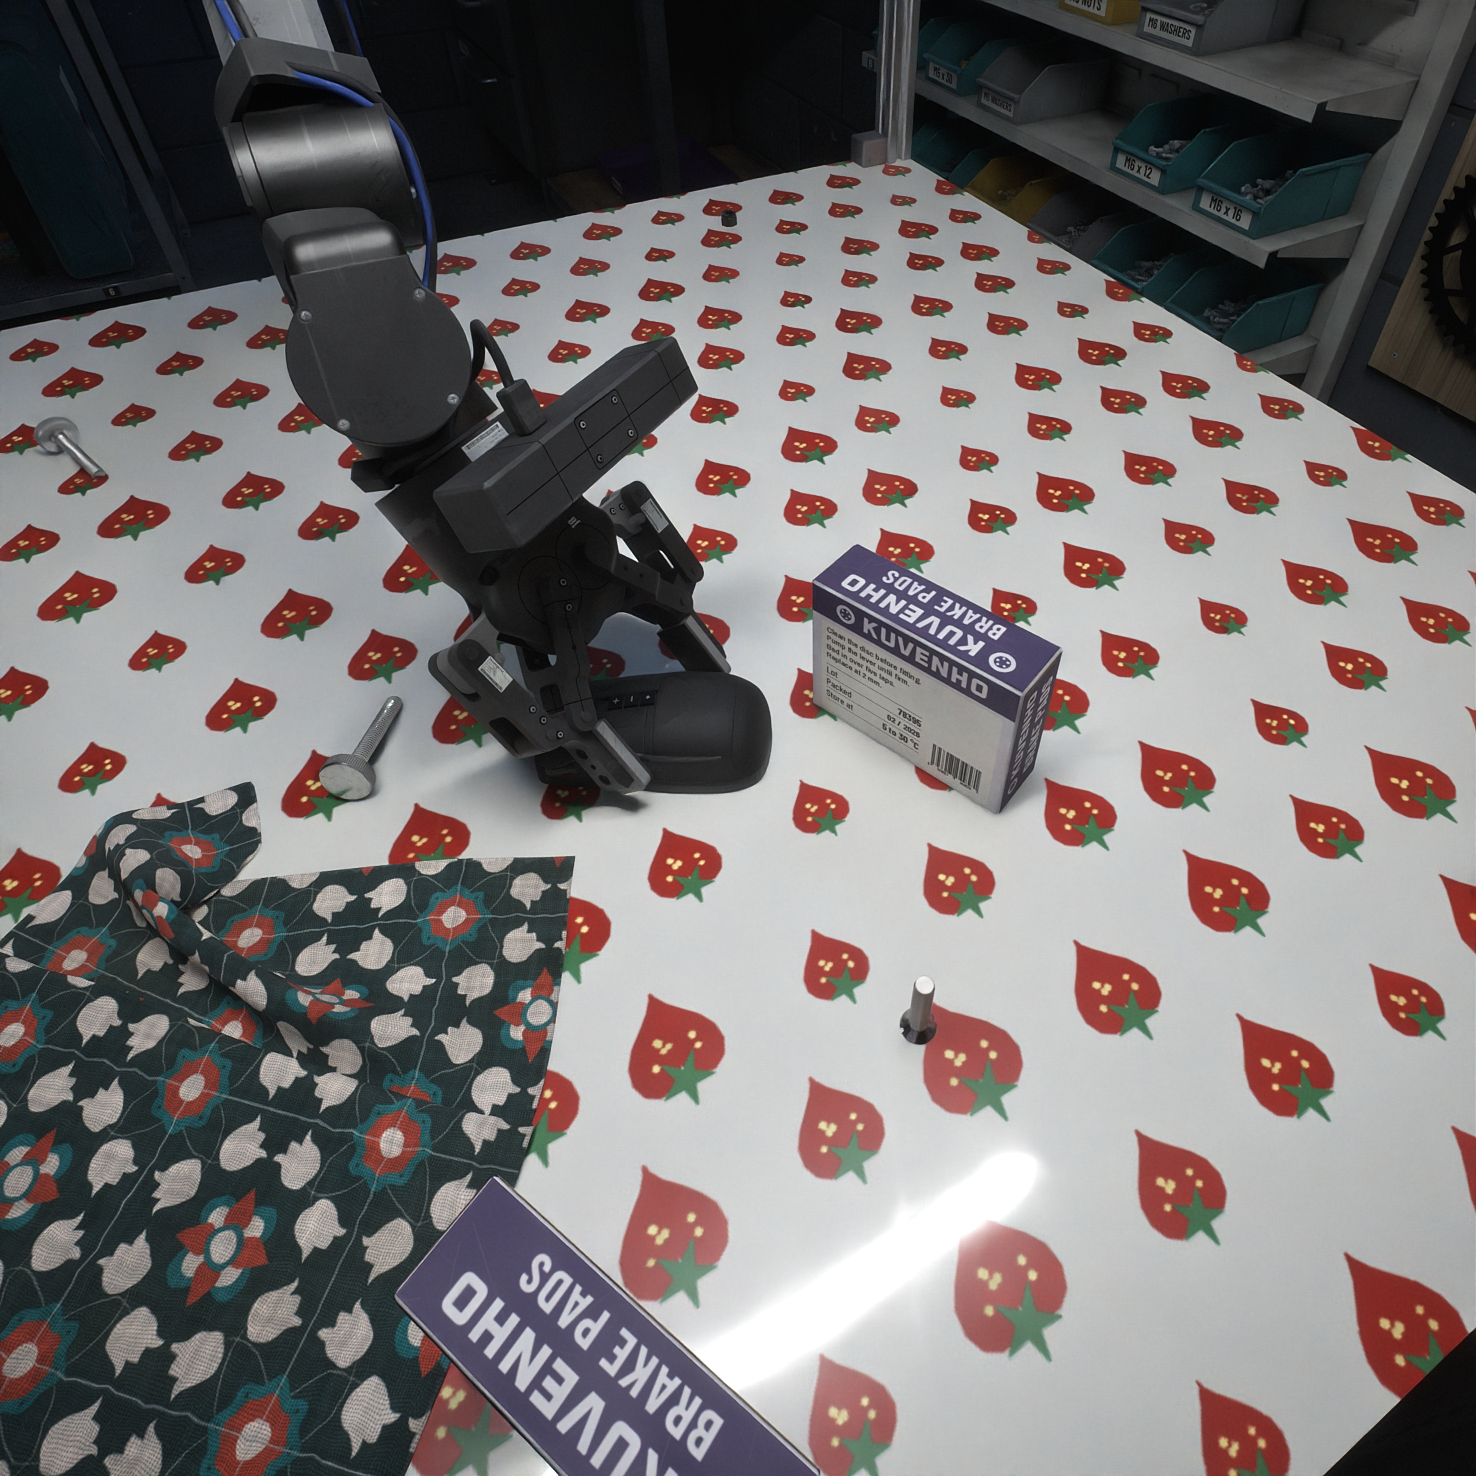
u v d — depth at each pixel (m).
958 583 0.574
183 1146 0.352
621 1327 0.247
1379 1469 0.728
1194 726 0.498
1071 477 0.650
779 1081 0.372
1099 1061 0.378
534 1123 0.360
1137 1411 0.303
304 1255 0.328
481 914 0.418
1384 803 0.466
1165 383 0.737
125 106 2.505
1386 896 0.431
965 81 1.545
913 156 1.758
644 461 0.658
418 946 0.407
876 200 0.983
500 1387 0.238
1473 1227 0.339
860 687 0.471
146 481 0.636
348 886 0.427
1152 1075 0.375
